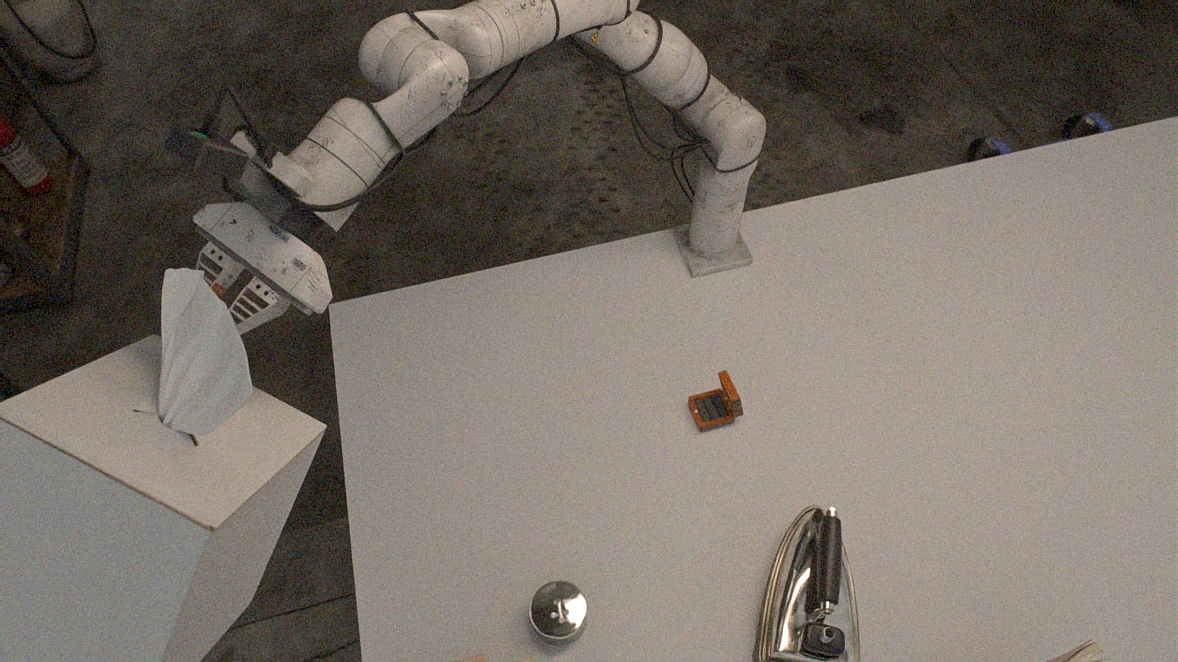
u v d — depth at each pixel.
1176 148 1.623
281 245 0.668
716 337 1.380
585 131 2.861
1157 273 1.431
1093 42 3.073
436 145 2.843
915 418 1.272
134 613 0.604
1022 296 1.411
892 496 1.194
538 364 1.359
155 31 3.334
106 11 3.439
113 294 2.475
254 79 3.112
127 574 0.592
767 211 1.556
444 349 1.384
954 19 3.194
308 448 0.718
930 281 1.438
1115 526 1.155
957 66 3.012
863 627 1.083
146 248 2.588
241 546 0.670
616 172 2.728
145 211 2.691
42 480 0.575
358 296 2.437
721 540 1.163
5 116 2.954
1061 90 2.908
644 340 1.381
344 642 1.824
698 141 1.268
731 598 1.112
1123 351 1.334
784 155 2.751
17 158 2.511
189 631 0.650
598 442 1.265
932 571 1.125
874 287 1.434
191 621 0.640
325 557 1.946
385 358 1.377
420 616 1.112
